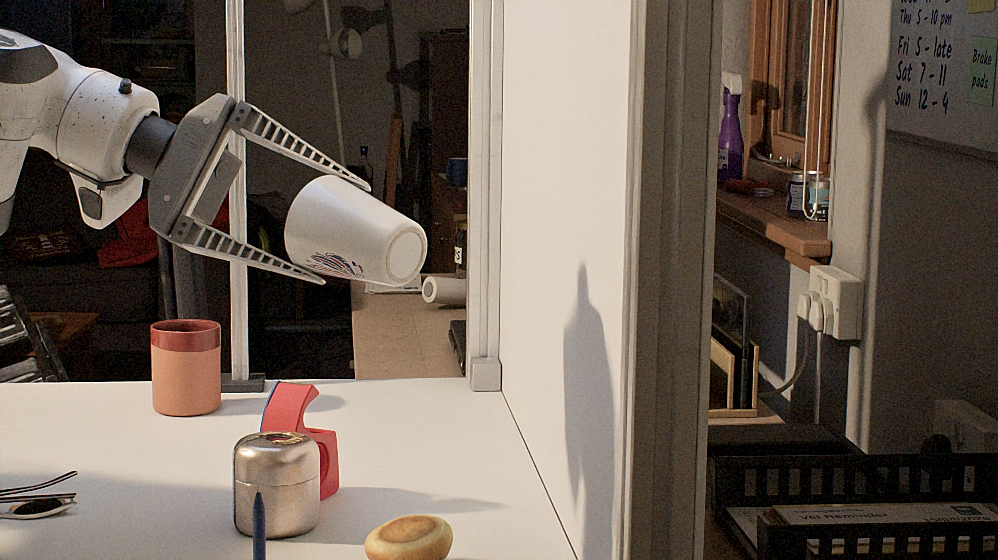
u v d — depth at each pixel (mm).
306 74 7292
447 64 6338
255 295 5941
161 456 1678
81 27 8500
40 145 1350
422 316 3008
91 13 8452
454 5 7309
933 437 1876
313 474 1430
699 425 925
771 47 3223
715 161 899
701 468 930
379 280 1264
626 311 936
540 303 1618
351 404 1908
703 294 912
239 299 1962
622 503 955
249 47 7245
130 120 1324
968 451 1807
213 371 1848
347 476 1615
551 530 1457
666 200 909
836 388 2396
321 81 7304
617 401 1185
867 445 2258
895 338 2143
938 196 1989
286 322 3286
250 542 1413
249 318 5709
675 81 898
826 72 2830
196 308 2762
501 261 1986
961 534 1461
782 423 2270
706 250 908
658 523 942
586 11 1321
